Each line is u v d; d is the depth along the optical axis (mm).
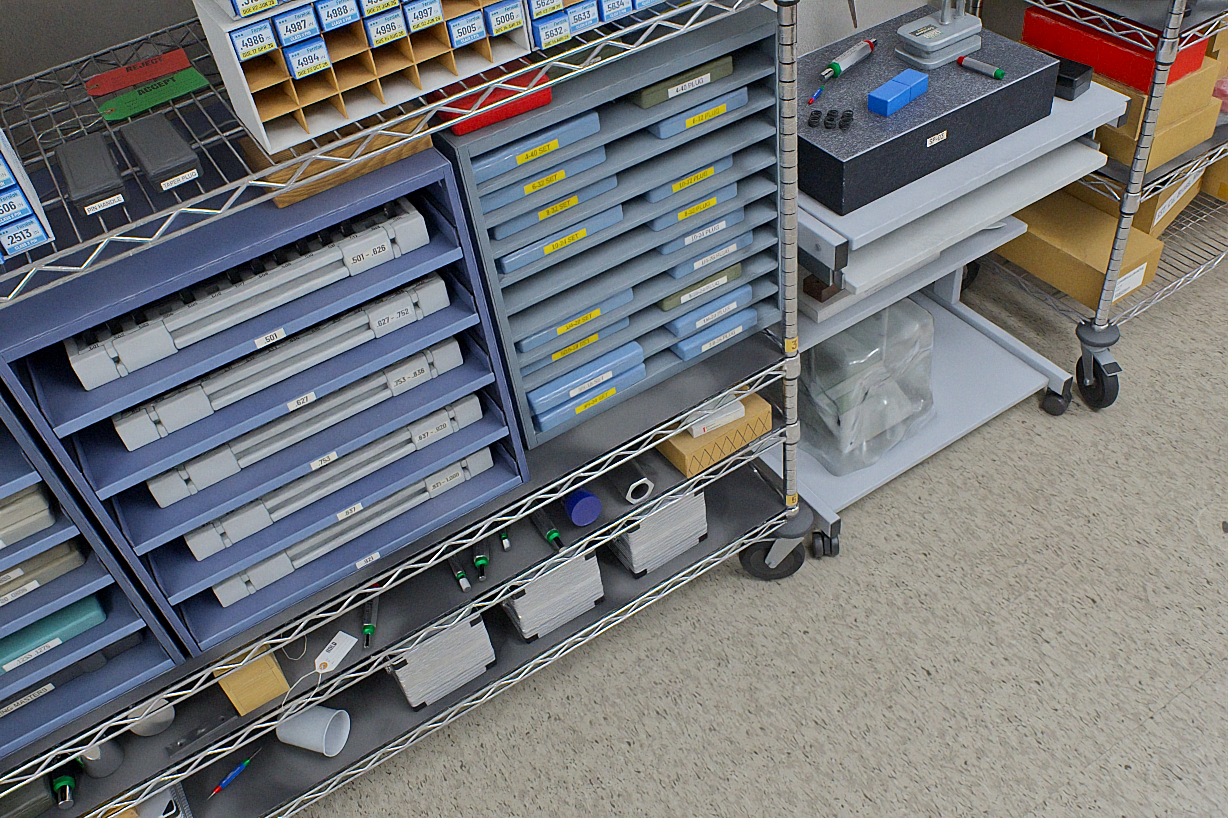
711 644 2015
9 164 958
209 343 1205
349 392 1365
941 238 1756
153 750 1490
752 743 1861
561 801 1825
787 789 1794
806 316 2012
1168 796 1706
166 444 1243
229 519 1369
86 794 1452
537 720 1942
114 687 1373
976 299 2632
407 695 1702
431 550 1503
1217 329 2460
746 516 1953
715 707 1919
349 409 1378
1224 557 2016
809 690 1922
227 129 1327
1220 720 1786
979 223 1777
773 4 2092
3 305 998
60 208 1236
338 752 1695
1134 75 1931
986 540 2111
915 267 2066
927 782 1773
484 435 1483
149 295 1100
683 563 1893
